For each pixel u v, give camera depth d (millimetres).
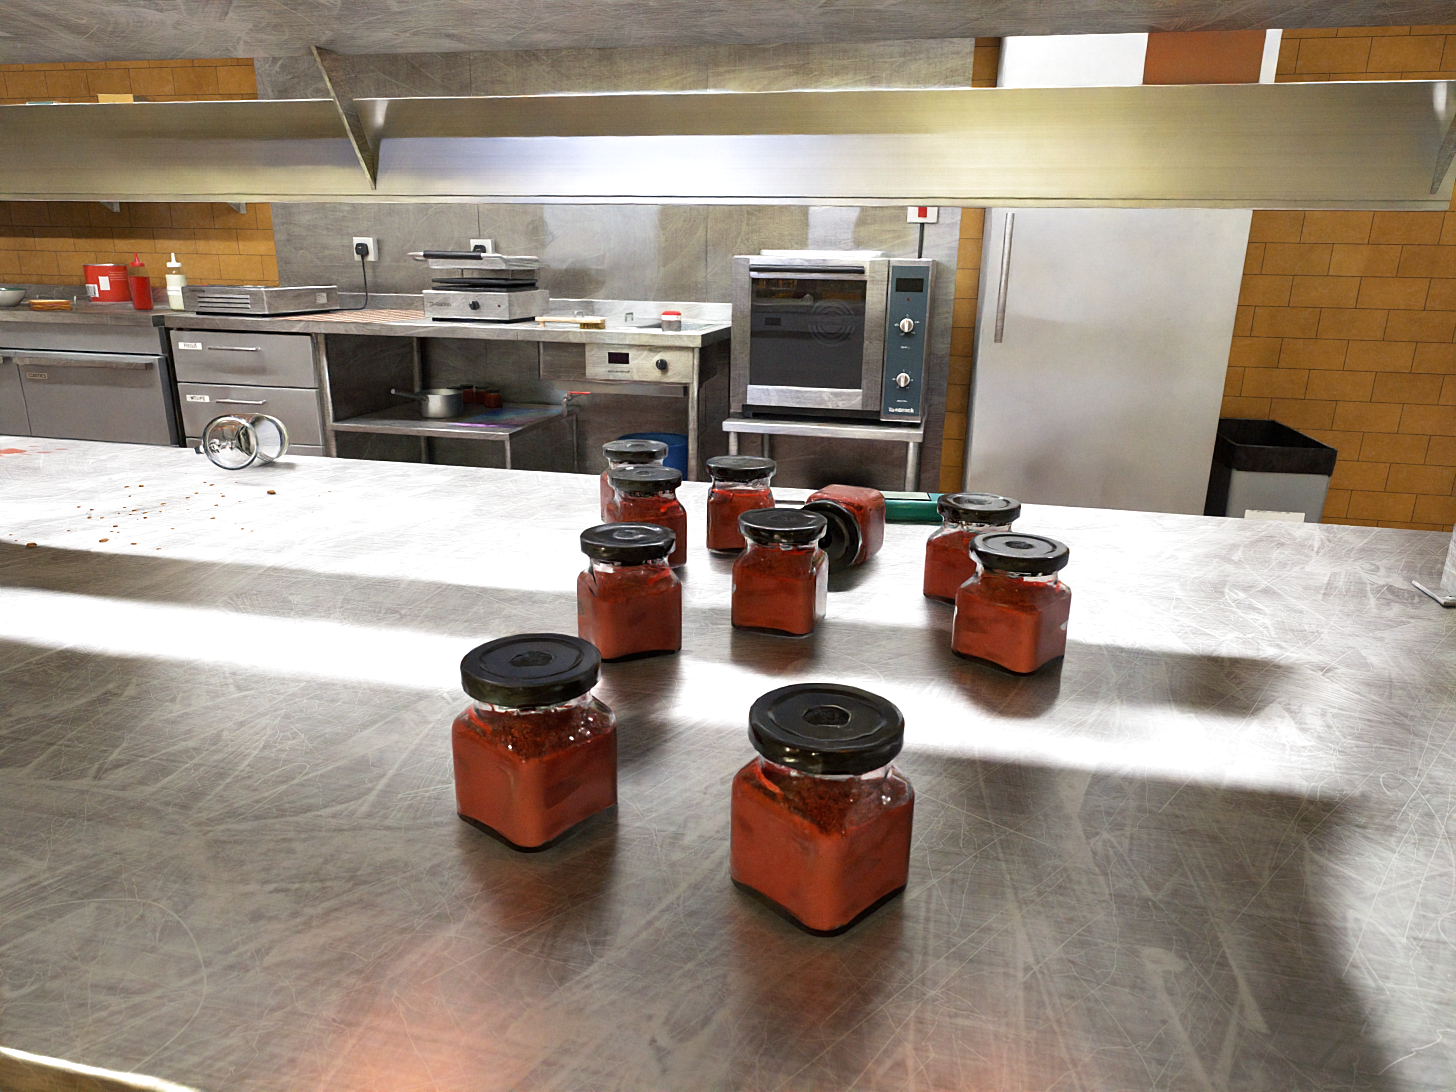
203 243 3954
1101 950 326
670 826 392
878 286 2842
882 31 647
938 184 717
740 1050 282
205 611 615
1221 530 847
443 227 3715
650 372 2989
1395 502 3267
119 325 3340
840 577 703
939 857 375
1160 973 315
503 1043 283
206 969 310
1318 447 2860
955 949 325
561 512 867
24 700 490
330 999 298
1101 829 395
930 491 3596
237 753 443
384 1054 278
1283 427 3152
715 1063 277
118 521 813
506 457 3206
